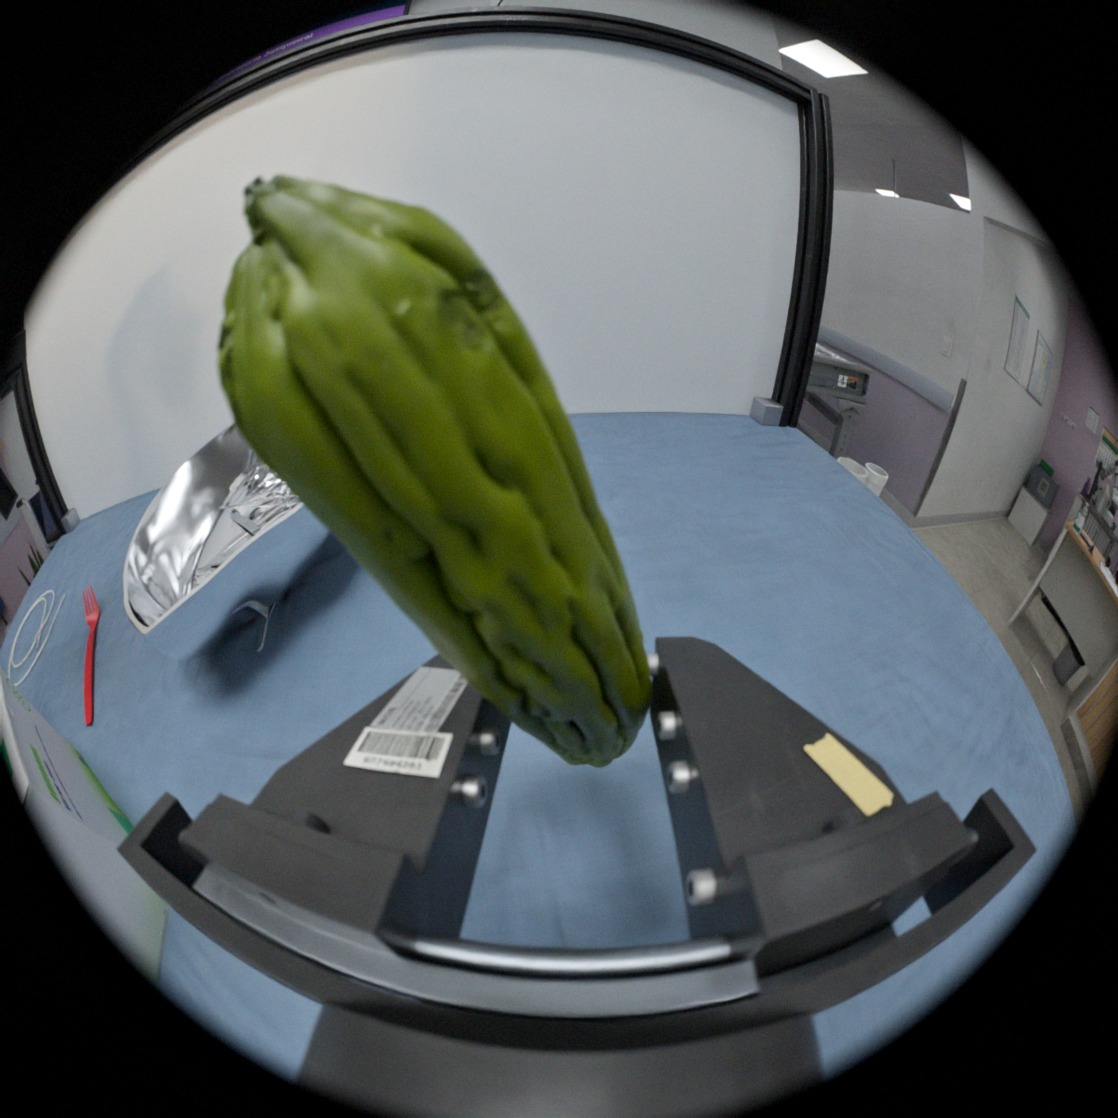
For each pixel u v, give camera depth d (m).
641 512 0.380
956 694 0.209
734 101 0.235
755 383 0.566
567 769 0.203
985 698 0.197
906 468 1.800
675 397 0.566
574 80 0.223
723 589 0.306
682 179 0.341
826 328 2.170
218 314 0.329
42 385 0.184
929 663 0.237
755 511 0.390
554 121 0.272
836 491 0.436
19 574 0.572
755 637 0.270
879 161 1.200
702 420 0.567
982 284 0.774
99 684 0.182
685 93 0.235
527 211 0.359
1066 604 0.815
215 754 0.178
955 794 0.146
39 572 0.270
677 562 0.329
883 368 1.776
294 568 0.236
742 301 0.471
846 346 2.040
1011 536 1.934
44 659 0.165
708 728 0.068
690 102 0.247
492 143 0.285
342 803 0.051
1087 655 0.576
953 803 0.142
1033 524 1.795
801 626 0.277
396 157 0.271
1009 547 1.801
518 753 0.209
